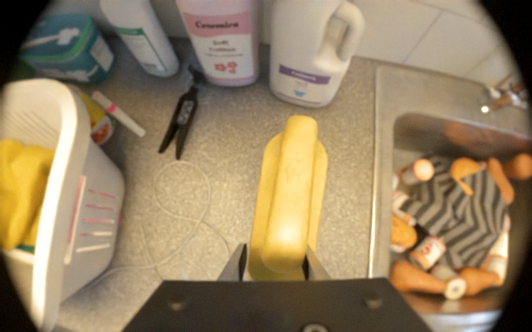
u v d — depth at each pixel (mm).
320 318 61
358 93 463
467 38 373
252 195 418
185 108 431
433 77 469
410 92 461
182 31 480
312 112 454
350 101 459
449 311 376
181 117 454
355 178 424
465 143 525
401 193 544
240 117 453
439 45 408
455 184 497
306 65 342
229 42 349
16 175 344
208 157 435
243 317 62
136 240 401
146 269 390
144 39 368
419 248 524
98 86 474
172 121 418
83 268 298
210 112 456
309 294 72
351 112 454
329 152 435
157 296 71
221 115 454
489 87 400
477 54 400
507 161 560
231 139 443
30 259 388
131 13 317
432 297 464
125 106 461
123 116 372
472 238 498
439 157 608
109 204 364
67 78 443
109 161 372
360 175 425
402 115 459
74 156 236
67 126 235
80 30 374
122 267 387
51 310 204
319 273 123
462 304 416
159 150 419
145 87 470
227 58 384
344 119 450
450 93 462
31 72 472
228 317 62
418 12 353
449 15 341
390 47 442
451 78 473
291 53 328
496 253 546
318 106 445
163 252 396
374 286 74
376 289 72
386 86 464
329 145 438
